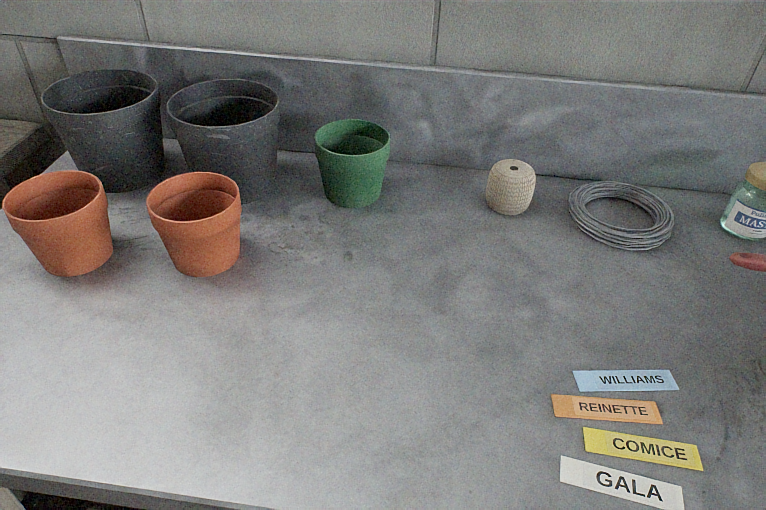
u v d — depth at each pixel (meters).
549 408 0.641
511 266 0.827
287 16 0.928
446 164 1.031
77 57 0.993
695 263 0.847
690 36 0.866
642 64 0.902
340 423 0.617
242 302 0.753
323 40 0.946
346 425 0.616
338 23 0.925
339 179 0.884
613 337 0.727
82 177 0.796
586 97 0.917
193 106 0.927
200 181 0.808
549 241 0.875
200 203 0.825
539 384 0.667
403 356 0.692
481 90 0.933
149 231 0.861
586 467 0.585
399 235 0.874
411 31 0.917
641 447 0.605
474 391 0.656
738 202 0.872
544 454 0.597
